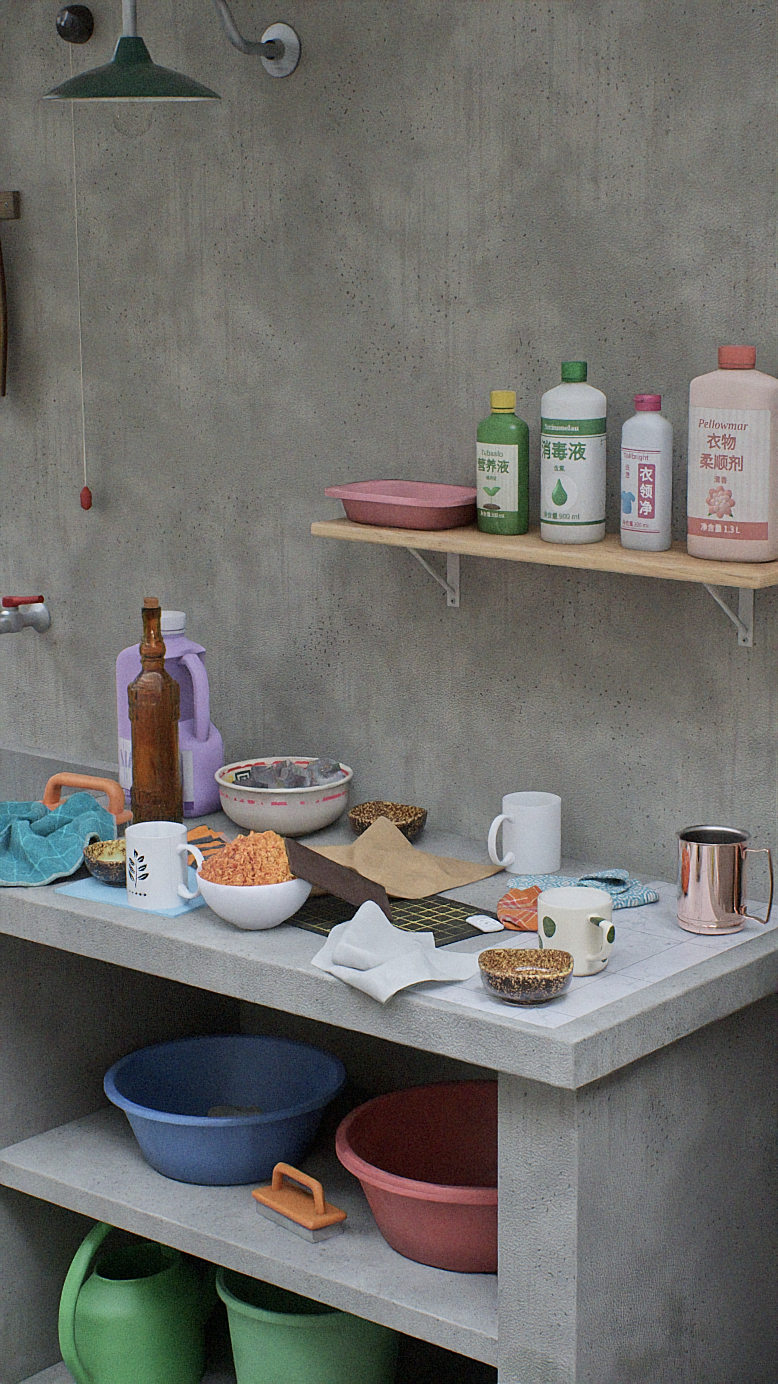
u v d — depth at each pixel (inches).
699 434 122.58
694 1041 119.67
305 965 120.08
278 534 147.83
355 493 135.02
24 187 156.54
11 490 162.03
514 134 132.30
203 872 125.88
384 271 139.43
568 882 132.21
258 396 147.00
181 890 128.66
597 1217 115.07
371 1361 134.41
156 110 148.33
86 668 160.35
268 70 142.02
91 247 153.69
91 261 153.89
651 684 132.65
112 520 156.55
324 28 139.23
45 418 158.86
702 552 123.58
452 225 135.90
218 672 152.89
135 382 153.24
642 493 125.78
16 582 163.22
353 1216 132.82
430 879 131.82
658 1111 117.97
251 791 140.15
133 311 152.33
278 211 143.62
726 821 131.09
